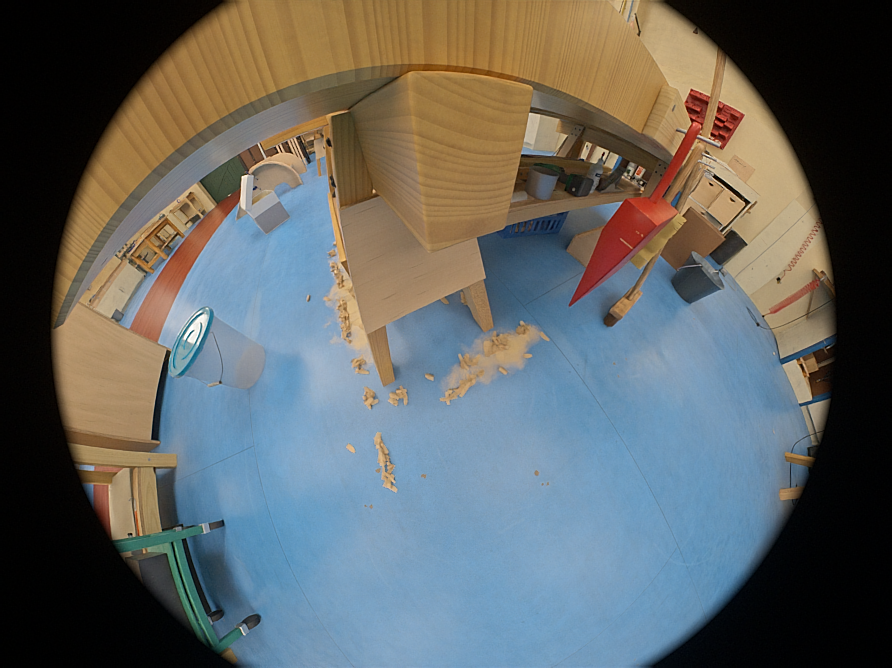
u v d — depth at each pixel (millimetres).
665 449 370
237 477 365
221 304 783
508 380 548
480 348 603
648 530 249
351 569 276
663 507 273
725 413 354
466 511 374
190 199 2428
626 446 408
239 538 252
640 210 128
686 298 673
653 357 545
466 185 85
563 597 203
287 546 282
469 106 50
